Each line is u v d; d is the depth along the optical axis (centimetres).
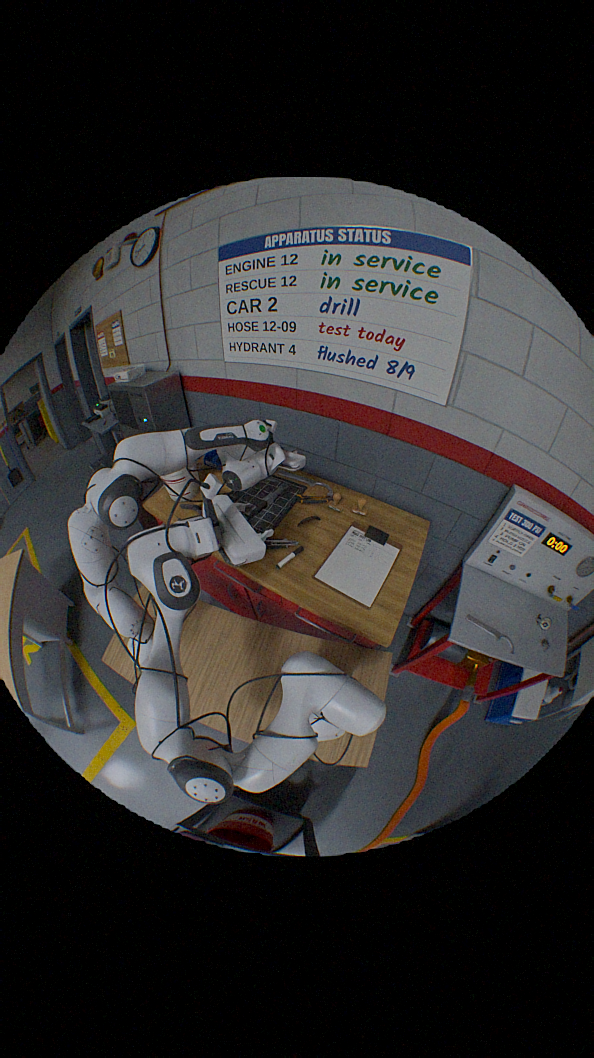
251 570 88.6
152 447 49.2
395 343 67.2
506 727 91.1
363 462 107.0
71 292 101.3
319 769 94.7
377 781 85.4
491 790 45.6
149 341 116.4
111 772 61.9
